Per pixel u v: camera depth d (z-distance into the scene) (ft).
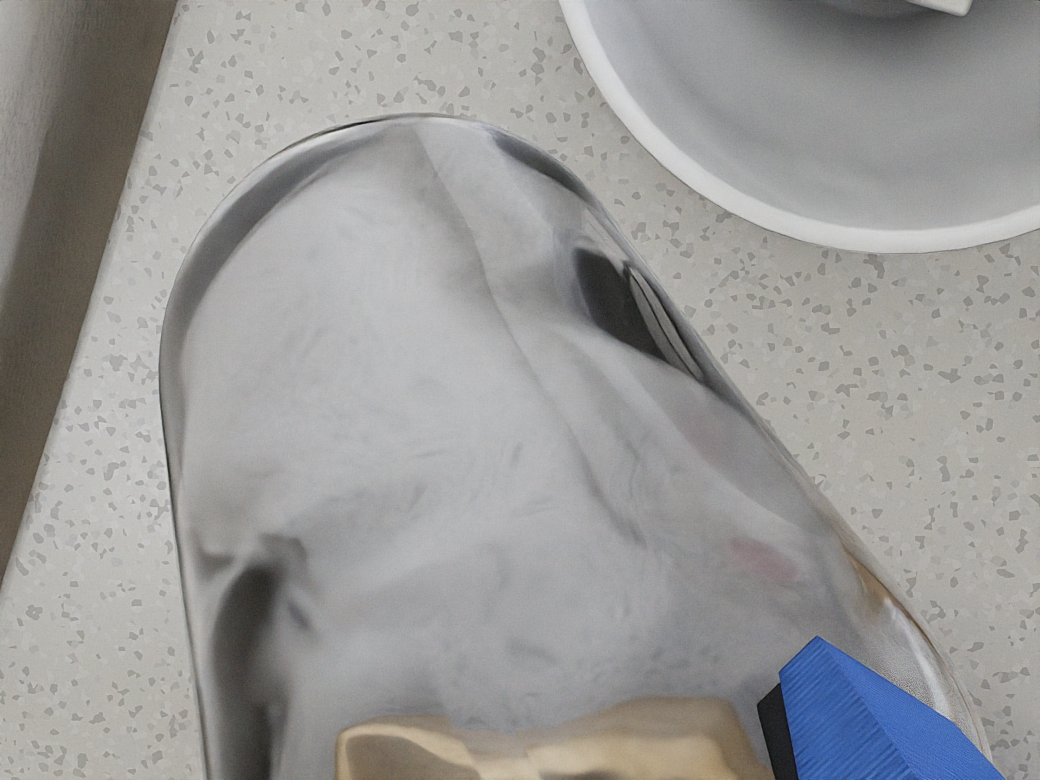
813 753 0.214
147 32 1.215
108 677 1.164
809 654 0.229
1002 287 1.004
